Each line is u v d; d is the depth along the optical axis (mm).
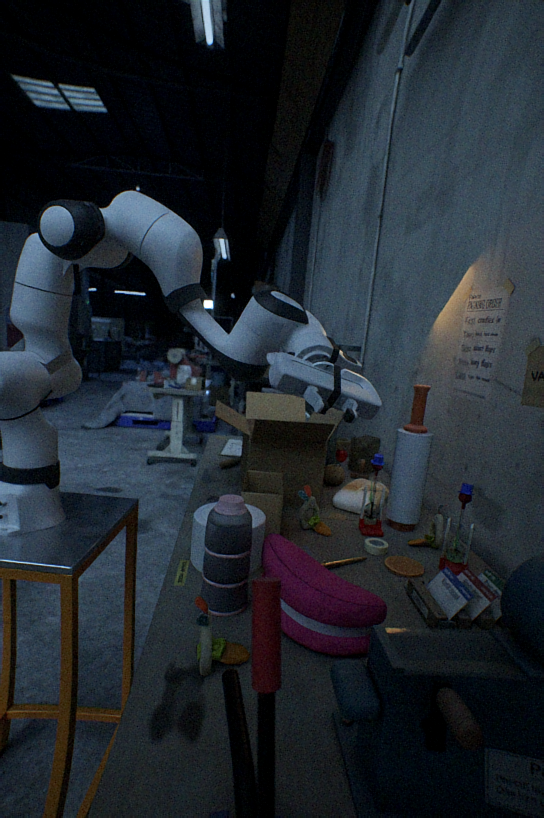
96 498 1168
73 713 893
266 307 770
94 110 11140
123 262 928
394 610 825
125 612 1226
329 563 962
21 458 930
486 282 1152
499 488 1035
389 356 1852
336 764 513
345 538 1120
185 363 4762
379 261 2085
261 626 364
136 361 16989
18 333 7824
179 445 4180
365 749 501
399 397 1706
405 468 1154
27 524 944
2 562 828
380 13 2465
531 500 921
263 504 1019
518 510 961
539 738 463
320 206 3905
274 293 800
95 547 925
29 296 858
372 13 2621
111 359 13239
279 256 8132
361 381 771
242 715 491
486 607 809
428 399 1451
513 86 1138
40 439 940
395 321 1812
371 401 730
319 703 594
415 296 1622
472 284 1223
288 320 784
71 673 864
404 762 461
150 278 35449
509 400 1021
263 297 779
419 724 454
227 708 504
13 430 912
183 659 655
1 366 839
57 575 828
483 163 1211
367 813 466
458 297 1298
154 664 640
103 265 887
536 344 936
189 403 5055
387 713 450
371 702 451
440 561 996
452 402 1290
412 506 1165
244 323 798
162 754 507
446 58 1543
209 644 608
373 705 450
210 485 1431
